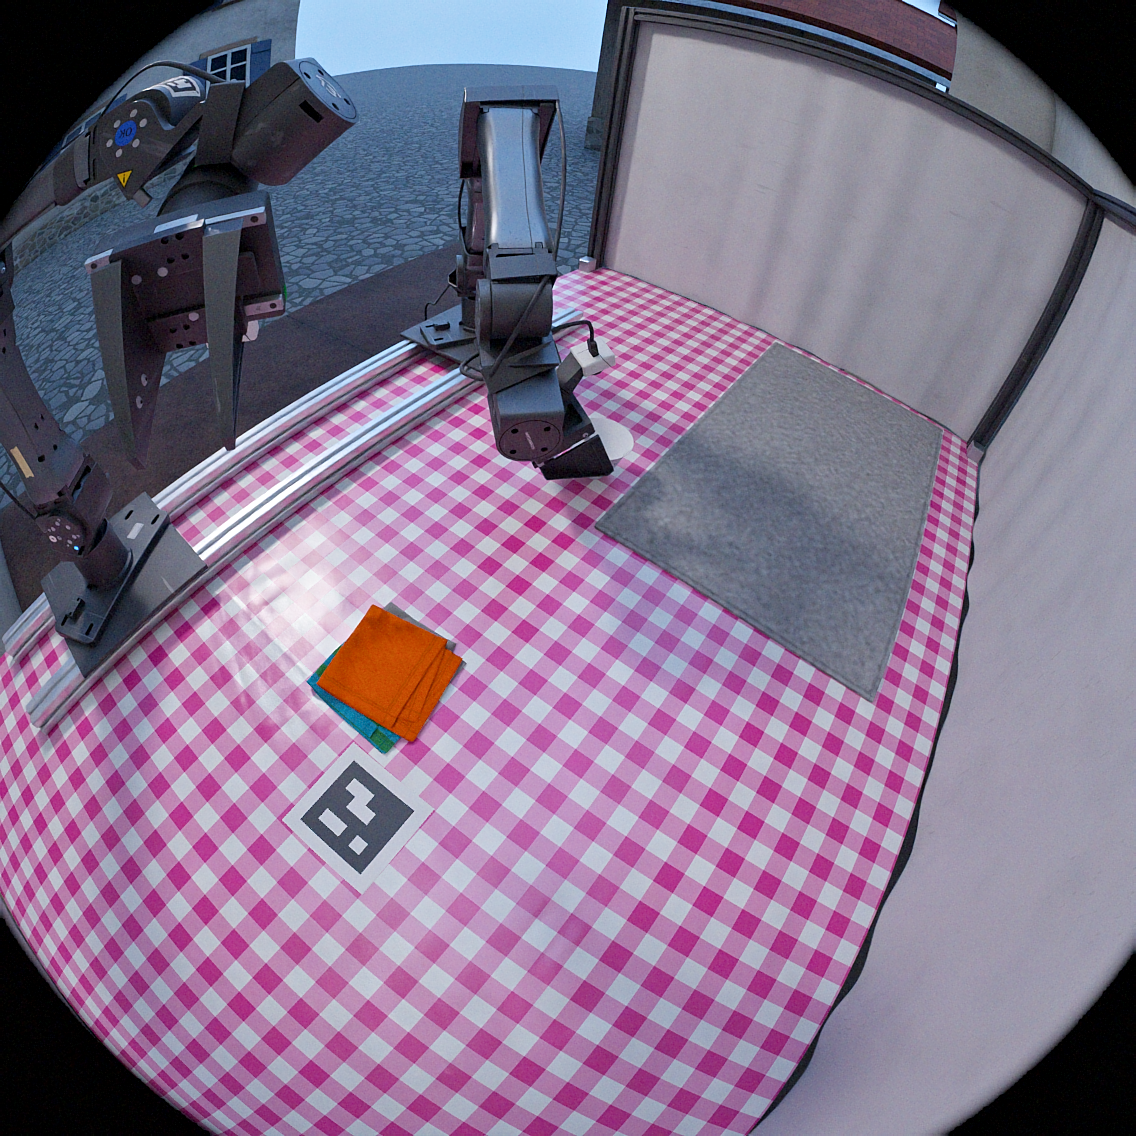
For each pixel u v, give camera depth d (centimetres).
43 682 42.7
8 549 143.6
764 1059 32.1
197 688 46.7
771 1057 32.2
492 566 60.2
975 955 25.0
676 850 43.7
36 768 36.7
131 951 29.5
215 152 19.8
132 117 15.1
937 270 75.8
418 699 48.8
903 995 28.5
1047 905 21.3
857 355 96.4
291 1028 29.9
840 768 49.5
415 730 47.4
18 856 29.6
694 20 64.2
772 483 73.6
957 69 91.7
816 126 71.3
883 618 61.2
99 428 189.5
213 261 18.7
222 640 50.3
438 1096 28.5
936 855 39.3
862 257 82.9
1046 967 17.0
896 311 85.9
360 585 56.7
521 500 66.7
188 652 48.8
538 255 41.3
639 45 75.0
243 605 53.2
